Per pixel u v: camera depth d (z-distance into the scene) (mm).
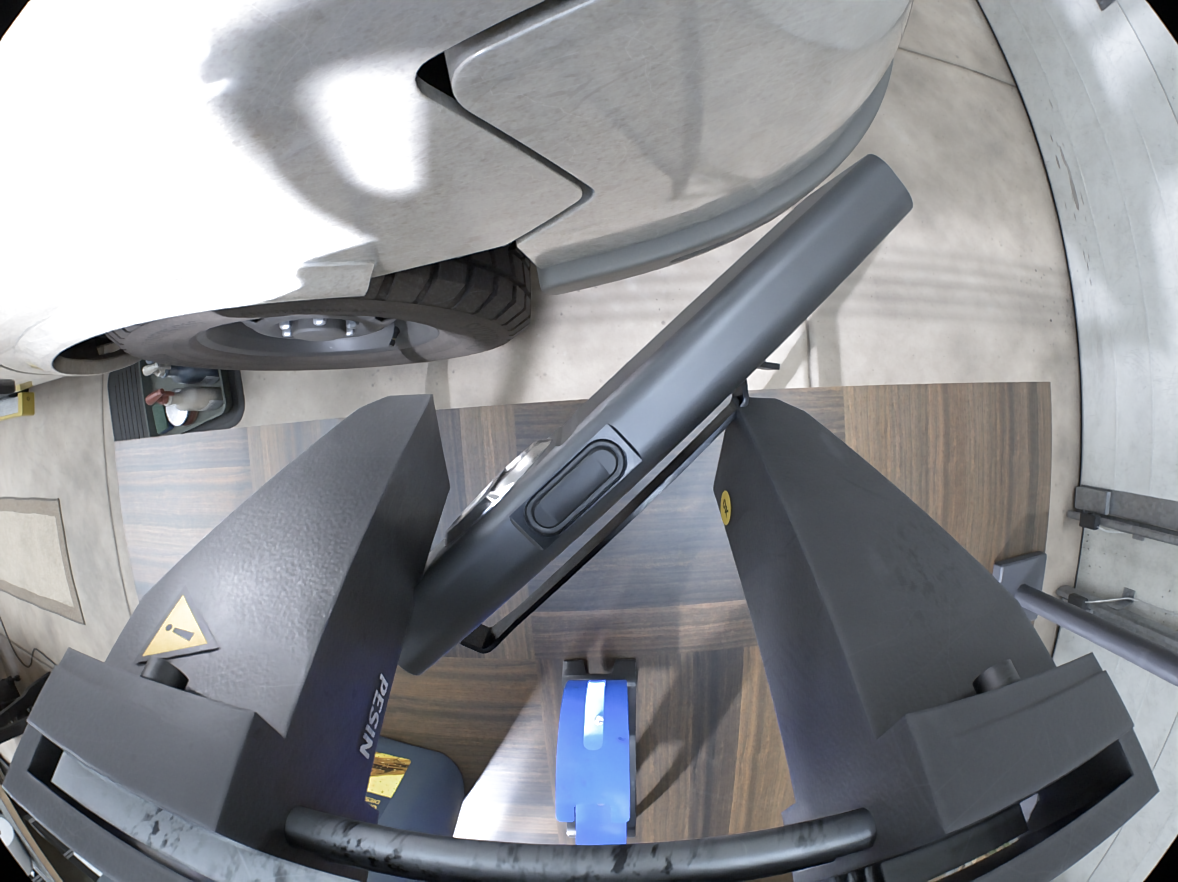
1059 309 1037
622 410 79
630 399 79
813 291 78
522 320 770
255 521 64
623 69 196
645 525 304
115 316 285
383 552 70
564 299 1122
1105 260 842
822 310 1090
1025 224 1030
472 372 1142
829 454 81
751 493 85
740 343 78
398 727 323
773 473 76
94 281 227
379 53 141
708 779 312
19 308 209
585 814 276
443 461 105
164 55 91
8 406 831
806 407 295
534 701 315
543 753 317
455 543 83
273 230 254
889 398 291
